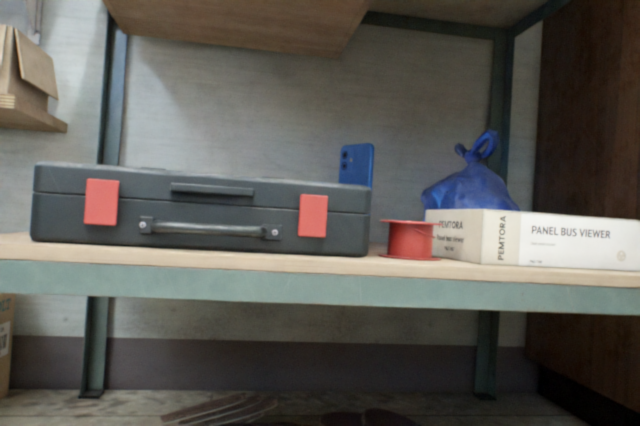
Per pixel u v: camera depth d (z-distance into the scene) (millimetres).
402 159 1128
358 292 505
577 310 543
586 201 989
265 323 1075
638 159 865
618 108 920
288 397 1043
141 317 1034
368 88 1117
